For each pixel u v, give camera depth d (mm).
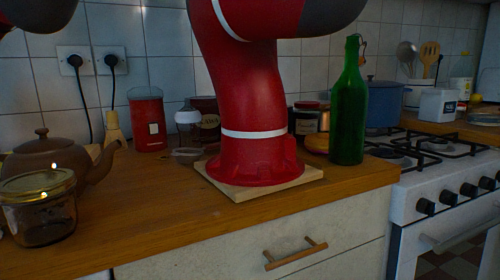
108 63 806
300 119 800
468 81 1224
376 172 593
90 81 830
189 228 422
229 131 529
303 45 1135
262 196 495
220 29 412
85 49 799
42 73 774
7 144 775
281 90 525
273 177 513
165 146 789
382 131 1139
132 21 844
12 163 434
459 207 748
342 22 336
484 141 909
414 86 1288
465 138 957
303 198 513
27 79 763
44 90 785
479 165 761
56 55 779
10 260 343
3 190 340
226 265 491
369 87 998
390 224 697
